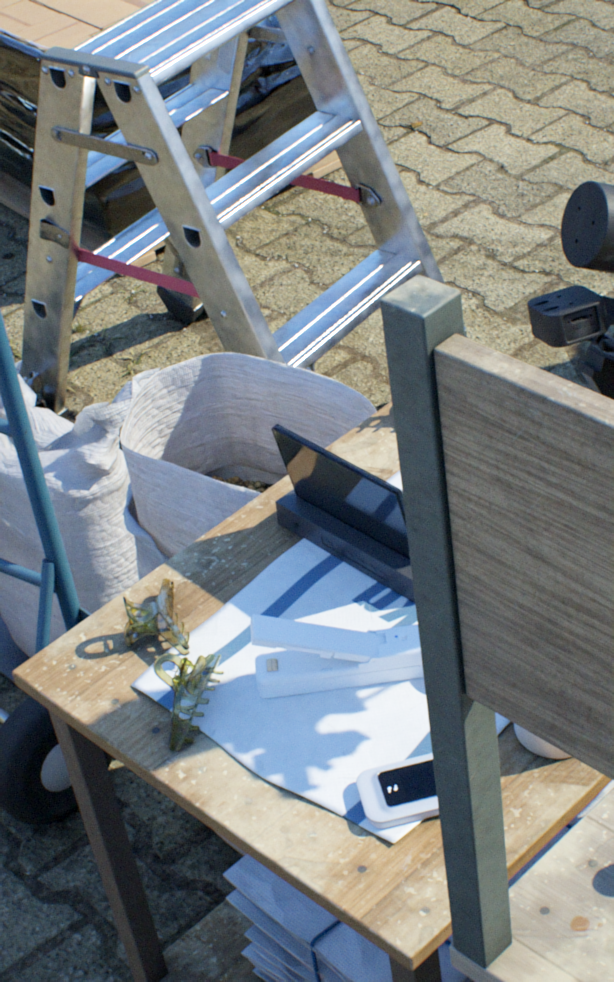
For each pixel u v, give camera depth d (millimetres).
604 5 4356
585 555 854
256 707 1444
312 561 1583
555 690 934
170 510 1932
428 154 3816
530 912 1195
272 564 1585
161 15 2674
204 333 3349
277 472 2144
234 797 1370
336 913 1278
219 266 2591
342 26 4438
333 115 2819
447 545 934
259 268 3515
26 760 2280
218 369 2082
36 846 2367
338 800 1351
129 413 2013
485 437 864
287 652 1460
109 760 2404
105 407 2304
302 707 1437
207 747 1417
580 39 4206
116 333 3387
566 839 1242
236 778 1386
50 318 2950
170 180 2549
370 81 4157
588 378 1311
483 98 4005
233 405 2107
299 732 1415
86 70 2517
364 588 1546
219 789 1379
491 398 845
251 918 1695
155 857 2330
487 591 933
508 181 3675
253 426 2119
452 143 3851
